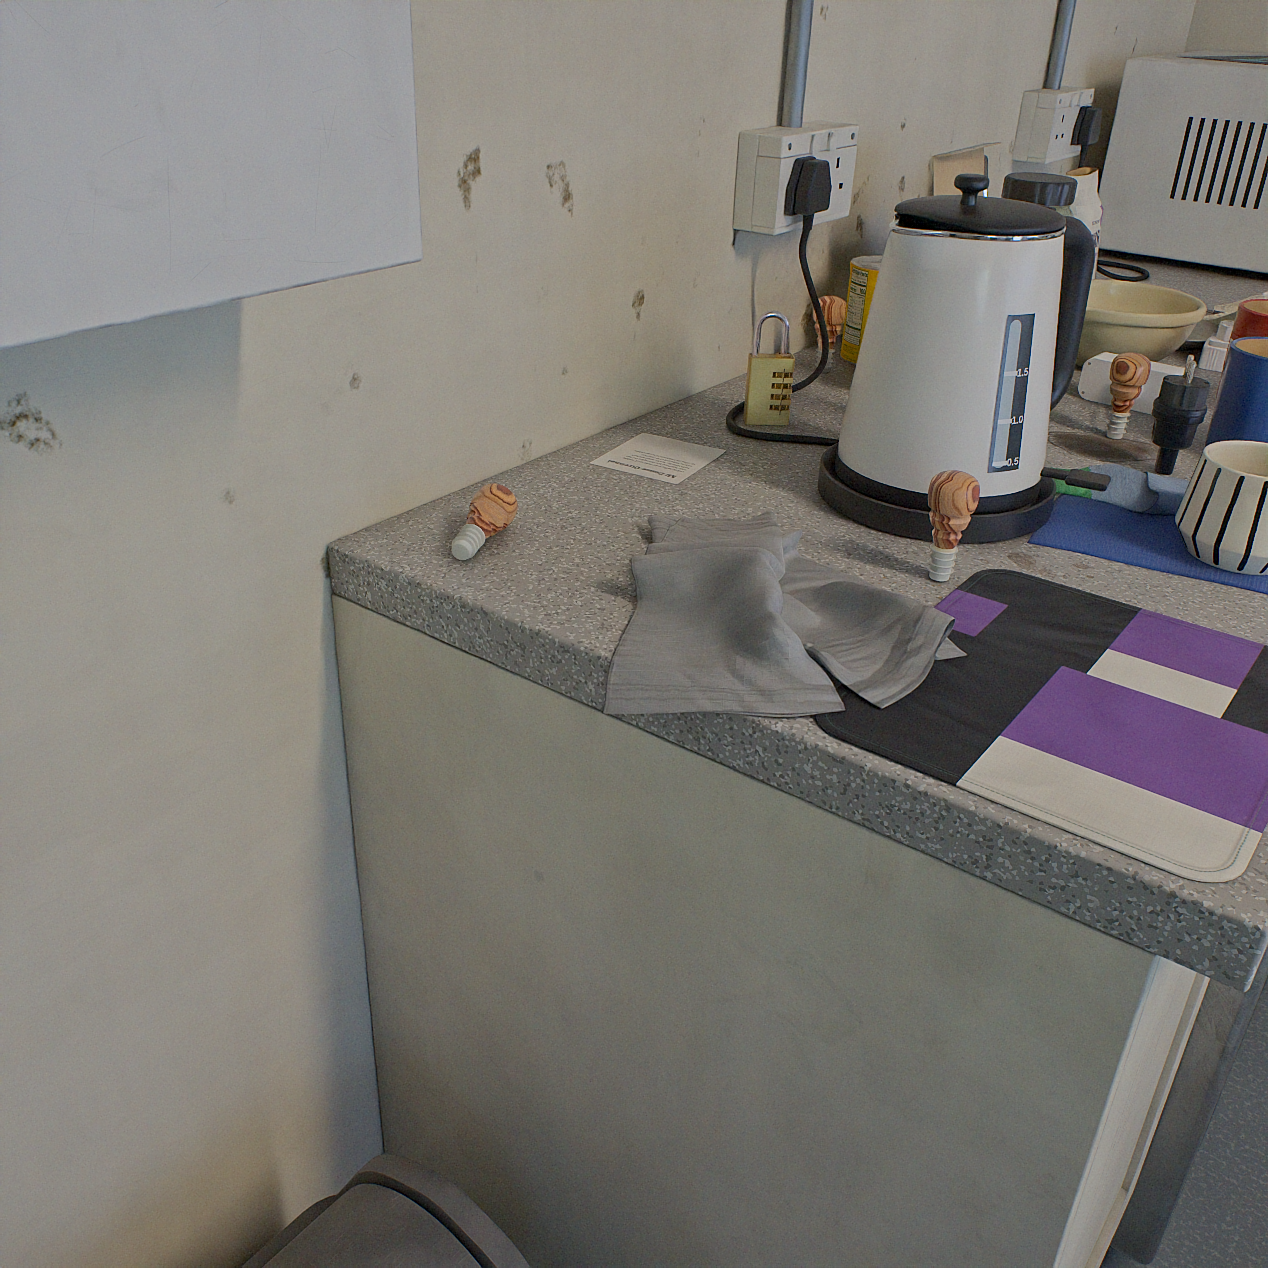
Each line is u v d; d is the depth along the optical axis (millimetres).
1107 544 889
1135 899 567
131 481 715
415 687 851
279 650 852
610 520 902
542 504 924
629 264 1034
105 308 507
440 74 805
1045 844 586
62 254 485
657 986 810
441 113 816
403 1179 886
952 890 630
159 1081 891
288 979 972
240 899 899
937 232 813
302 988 989
